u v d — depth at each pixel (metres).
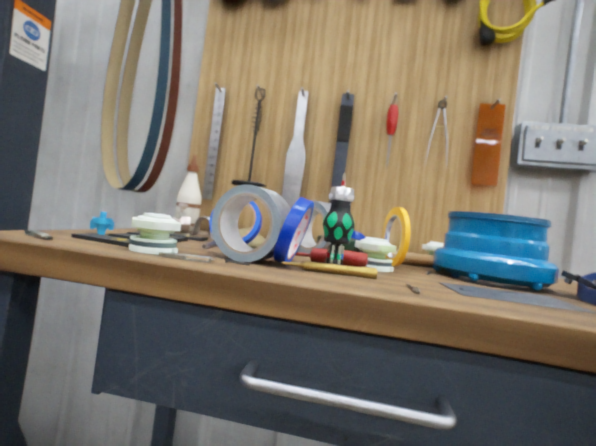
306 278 0.409
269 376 0.385
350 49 0.958
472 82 0.902
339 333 0.374
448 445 0.352
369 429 0.365
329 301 0.362
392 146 0.929
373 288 0.395
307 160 0.965
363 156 0.941
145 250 0.443
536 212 0.909
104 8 1.145
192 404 0.398
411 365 0.361
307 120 0.970
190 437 1.039
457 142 0.902
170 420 0.960
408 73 0.930
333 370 0.373
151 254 0.446
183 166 1.077
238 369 0.391
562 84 0.912
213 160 0.988
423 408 0.357
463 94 0.905
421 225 0.909
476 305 0.365
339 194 0.496
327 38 0.970
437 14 0.923
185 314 0.404
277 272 0.427
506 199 0.922
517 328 0.332
